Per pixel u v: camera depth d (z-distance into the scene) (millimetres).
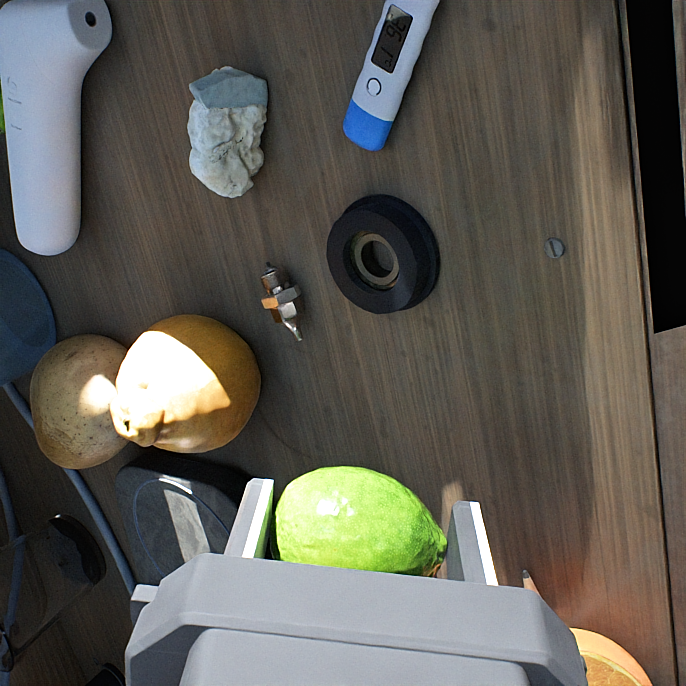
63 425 456
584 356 307
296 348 400
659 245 272
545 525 353
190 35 357
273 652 190
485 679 189
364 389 384
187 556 499
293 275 381
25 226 431
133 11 372
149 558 530
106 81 402
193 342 386
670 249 270
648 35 247
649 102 255
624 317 291
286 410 425
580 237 288
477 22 278
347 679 185
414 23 281
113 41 388
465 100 292
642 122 274
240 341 402
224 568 211
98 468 576
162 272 439
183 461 486
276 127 350
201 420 381
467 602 208
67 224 436
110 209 443
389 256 342
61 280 502
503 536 370
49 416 458
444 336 343
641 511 320
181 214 410
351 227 330
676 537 315
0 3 426
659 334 285
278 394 423
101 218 452
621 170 270
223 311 422
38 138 400
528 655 194
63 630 743
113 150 421
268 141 356
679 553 317
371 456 401
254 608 199
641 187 267
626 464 315
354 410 394
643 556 329
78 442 460
